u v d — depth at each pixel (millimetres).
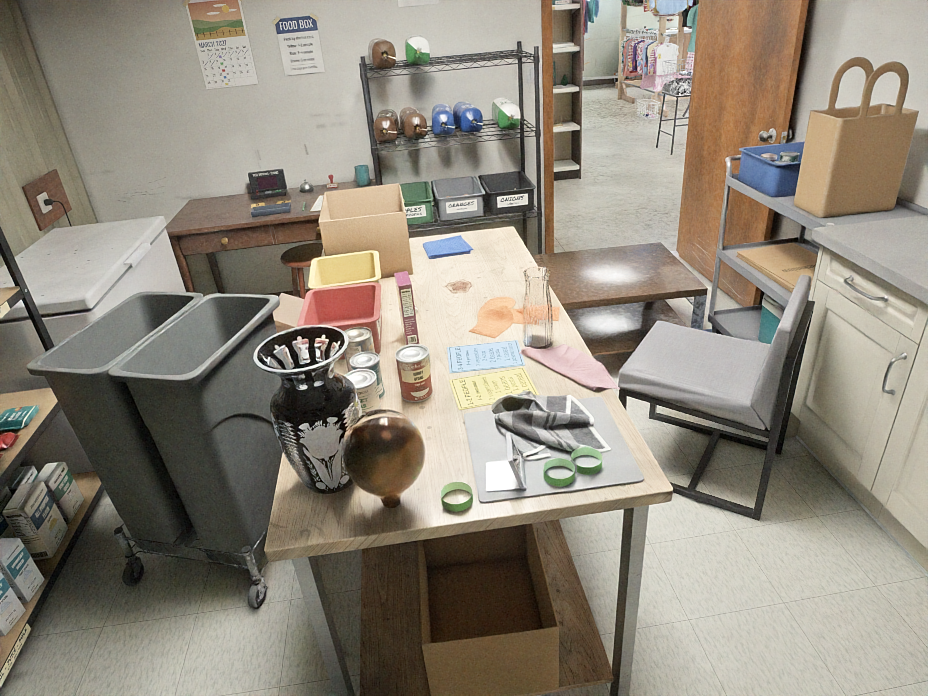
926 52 2223
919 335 1763
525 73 3548
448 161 3736
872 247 1934
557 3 5451
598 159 6693
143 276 2734
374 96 3507
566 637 1632
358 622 1952
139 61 3273
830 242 2033
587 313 3285
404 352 1450
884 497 1987
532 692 1507
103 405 1760
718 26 3352
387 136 3271
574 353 1572
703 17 3482
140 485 1924
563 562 1846
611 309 3304
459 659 1416
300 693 1761
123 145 3463
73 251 2673
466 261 2190
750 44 3102
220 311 2080
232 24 3243
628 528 1247
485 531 1799
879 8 2407
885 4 2375
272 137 3545
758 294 3408
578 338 1662
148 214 3664
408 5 3304
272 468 2064
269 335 1991
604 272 3037
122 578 2100
